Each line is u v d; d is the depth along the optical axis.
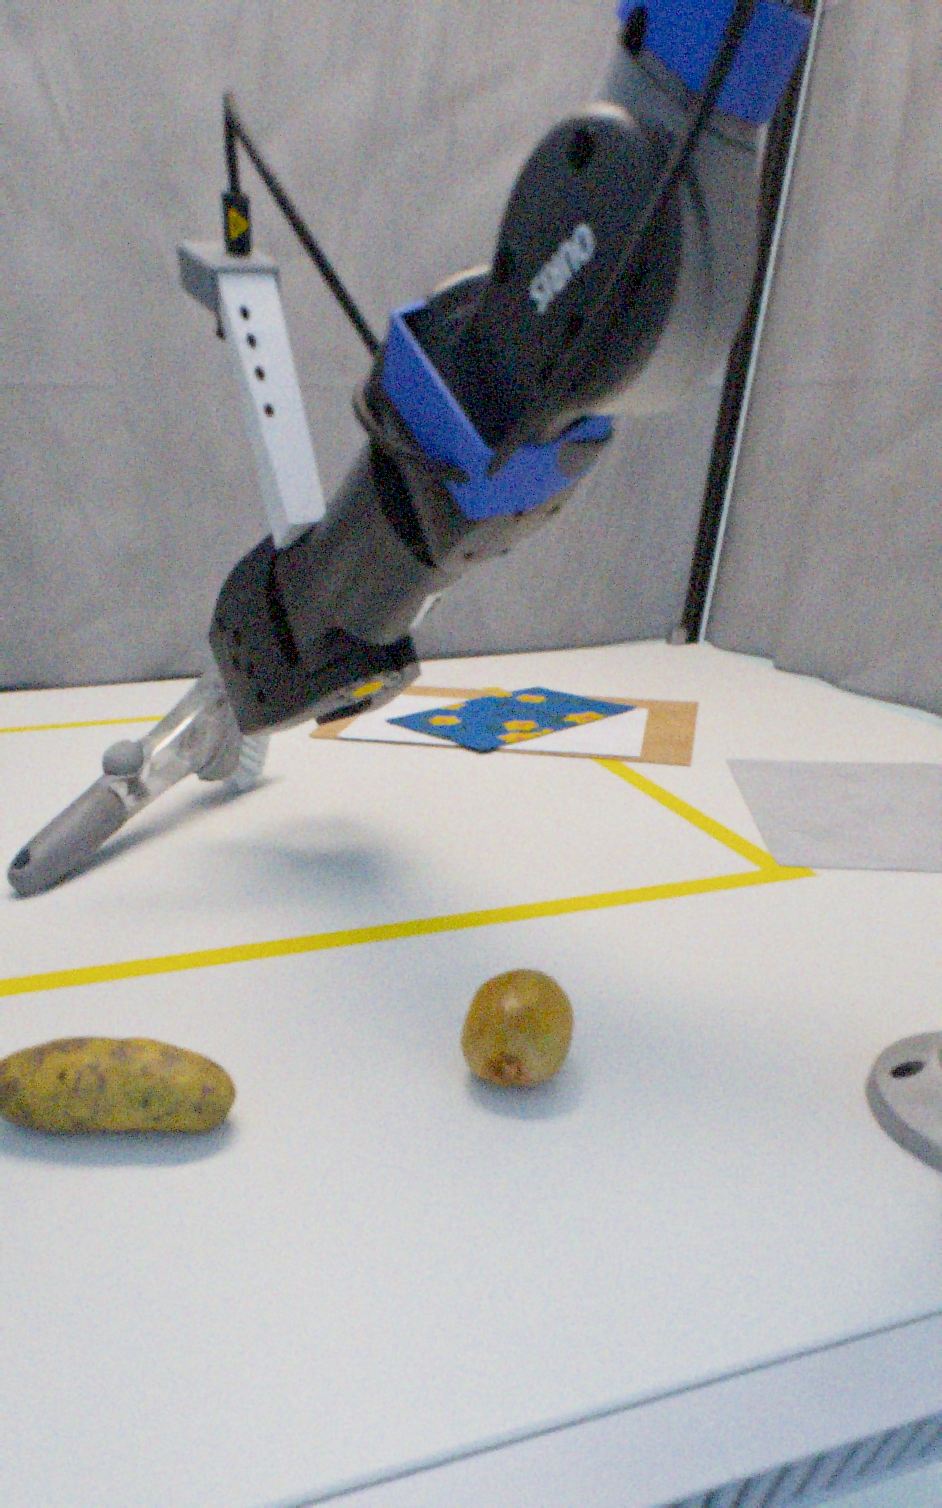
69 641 0.886
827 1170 0.320
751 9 0.214
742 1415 0.245
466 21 0.706
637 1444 0.238
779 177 0.801
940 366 0.712
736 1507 0.256
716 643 1.043
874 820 0.594
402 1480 0.231
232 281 0.373
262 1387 0.250
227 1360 0.257
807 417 0.858
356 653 0.451
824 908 0.491
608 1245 0.292
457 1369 0.254
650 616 1.067
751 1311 0.270
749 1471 0.232
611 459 0.930
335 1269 0.285
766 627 0.982
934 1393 0.250
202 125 0.692
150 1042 0.328
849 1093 0.356
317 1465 0.231
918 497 0.755
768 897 0.503
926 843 0.561
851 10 0.720
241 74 0.686
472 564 0.360
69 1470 0.230
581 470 0.322
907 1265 0.284
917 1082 0.333
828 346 0.819
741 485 0.962
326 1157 0.328
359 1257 0.289
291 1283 0.280
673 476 0.973
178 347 0.772
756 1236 0.294
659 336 0.261
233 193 0.365
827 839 0.568
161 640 0.922
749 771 0.678
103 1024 0.402
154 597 0.895
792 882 0.518
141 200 0.711
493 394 0.293
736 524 0.977
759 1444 0.238
